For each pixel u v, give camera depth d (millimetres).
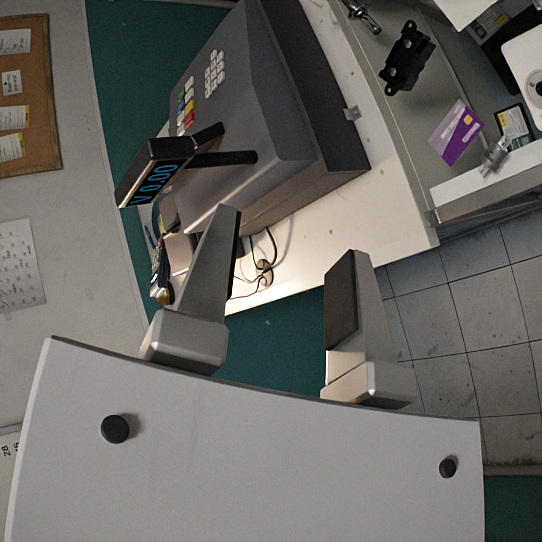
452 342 1666
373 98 649
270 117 604
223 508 80
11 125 1341
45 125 1418
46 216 1370
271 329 1746
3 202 1291
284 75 644
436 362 1748
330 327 149
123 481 76
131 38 1717
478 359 1570
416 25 509
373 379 120
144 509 74
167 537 72
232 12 684
